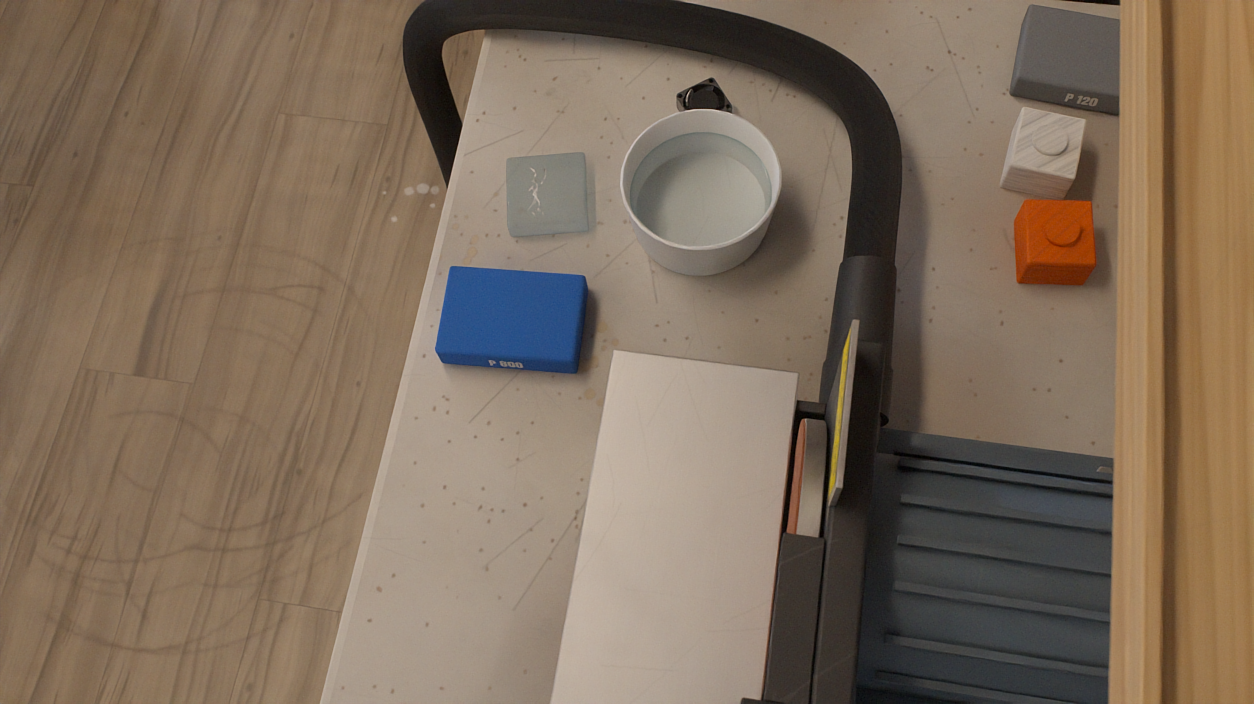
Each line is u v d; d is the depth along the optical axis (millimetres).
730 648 627
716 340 821
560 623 758
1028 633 560
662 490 662
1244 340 373
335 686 757
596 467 670
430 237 1859
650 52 915
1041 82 846
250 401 1783
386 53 1997
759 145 823
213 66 2020
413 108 1952
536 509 788
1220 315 376
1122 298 392
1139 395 361
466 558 780
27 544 1731
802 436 606
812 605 539
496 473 800
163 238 1903
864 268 761
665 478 664
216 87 2003
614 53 918
